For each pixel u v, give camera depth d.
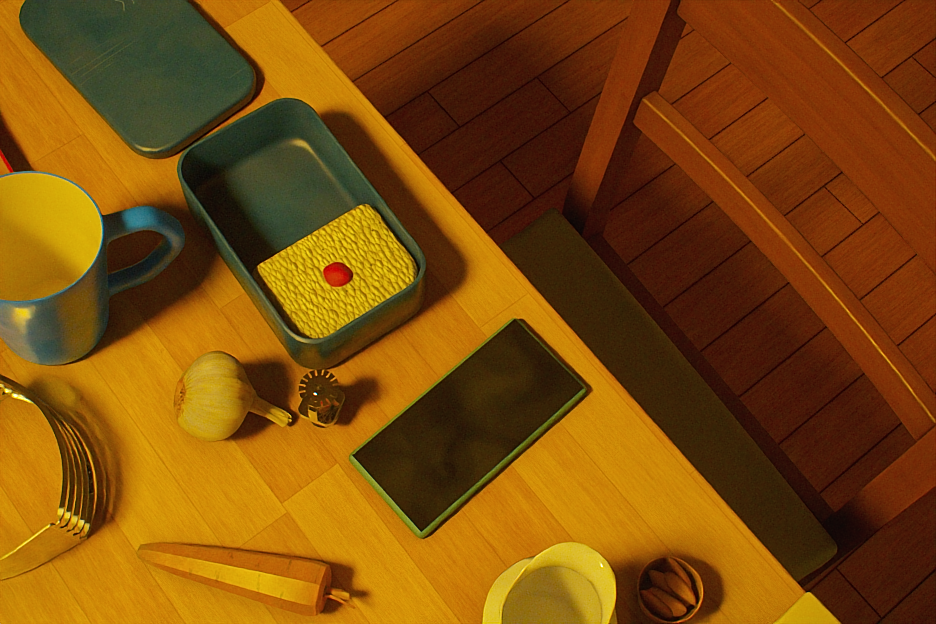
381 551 0.761
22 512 0.763
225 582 0.728
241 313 0.827
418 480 0.771
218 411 0.744
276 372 0.810
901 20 1.839
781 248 0.973
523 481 0.784
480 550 0.764
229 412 0.747
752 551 0.770
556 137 1.727
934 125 1.760
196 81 0.890
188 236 0.850
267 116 0.848
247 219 0.854
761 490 1.046
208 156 0.842
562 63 1.782
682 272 1.643
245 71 0.895
